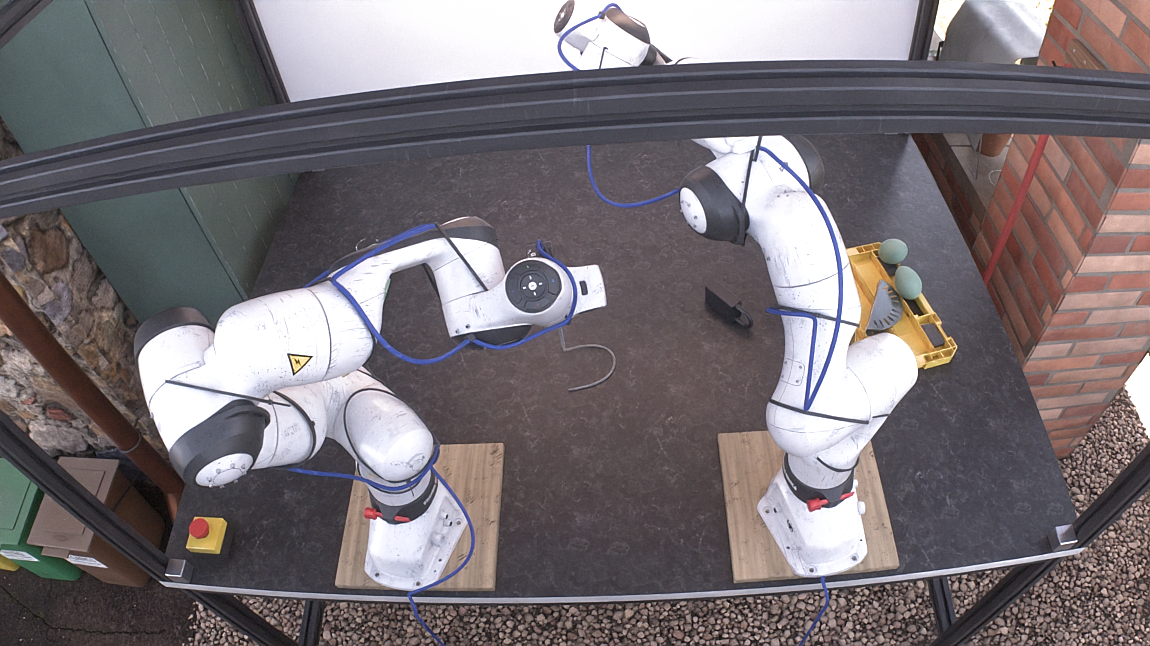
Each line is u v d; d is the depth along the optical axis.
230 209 1.847
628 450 1.392
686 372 1.497
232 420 0.721
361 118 0.491
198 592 1.340
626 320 1.602
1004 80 0.473
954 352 1.427
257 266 1.994
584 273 1.069
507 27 1.784
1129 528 1.966
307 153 0.514
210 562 1.303
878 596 1.985
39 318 1.674
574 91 0.484
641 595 1.206
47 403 2.034
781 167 0.963
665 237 1.760
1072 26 1.368
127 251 1.784
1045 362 1.765
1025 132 0.478
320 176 2.073
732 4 1.719
